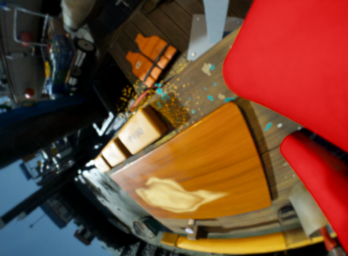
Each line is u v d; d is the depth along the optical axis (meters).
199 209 0.254
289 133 0.126
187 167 0.204
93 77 1.277
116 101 1.814
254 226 0.239
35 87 2.093
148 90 0.632
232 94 0.142
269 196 0.165
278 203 0.179
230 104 0.136
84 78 1.359
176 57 0.850
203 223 0.313
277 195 0.171
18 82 1.353
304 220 0.088
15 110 0.572
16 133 0.464
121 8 0.773
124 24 0.848
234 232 0.288
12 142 0.420
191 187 0.225
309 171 0.069
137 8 0.739
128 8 0.758
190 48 0.771
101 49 1.058
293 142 0.110
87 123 1.307
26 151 0.554
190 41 0.747
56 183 2.886
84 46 0.916
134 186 0.320
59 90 1.182
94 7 0.464
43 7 0.829
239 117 0.138
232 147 0.158
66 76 0.962
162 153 0.212
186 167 0.205
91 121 1.367
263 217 0.211
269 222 0.212
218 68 0.136
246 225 0.248
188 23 0.695
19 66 1.150
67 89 1.165
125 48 0.959
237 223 0.256
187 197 0.244
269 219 0.207
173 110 0.184
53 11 1.144
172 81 0.166
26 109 0.693
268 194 0.164
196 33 0.704
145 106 0.184
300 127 0.115
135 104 0.701
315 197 0.053
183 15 0.674
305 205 0.100
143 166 0.252
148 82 0.940
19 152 0.483
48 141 0.795
